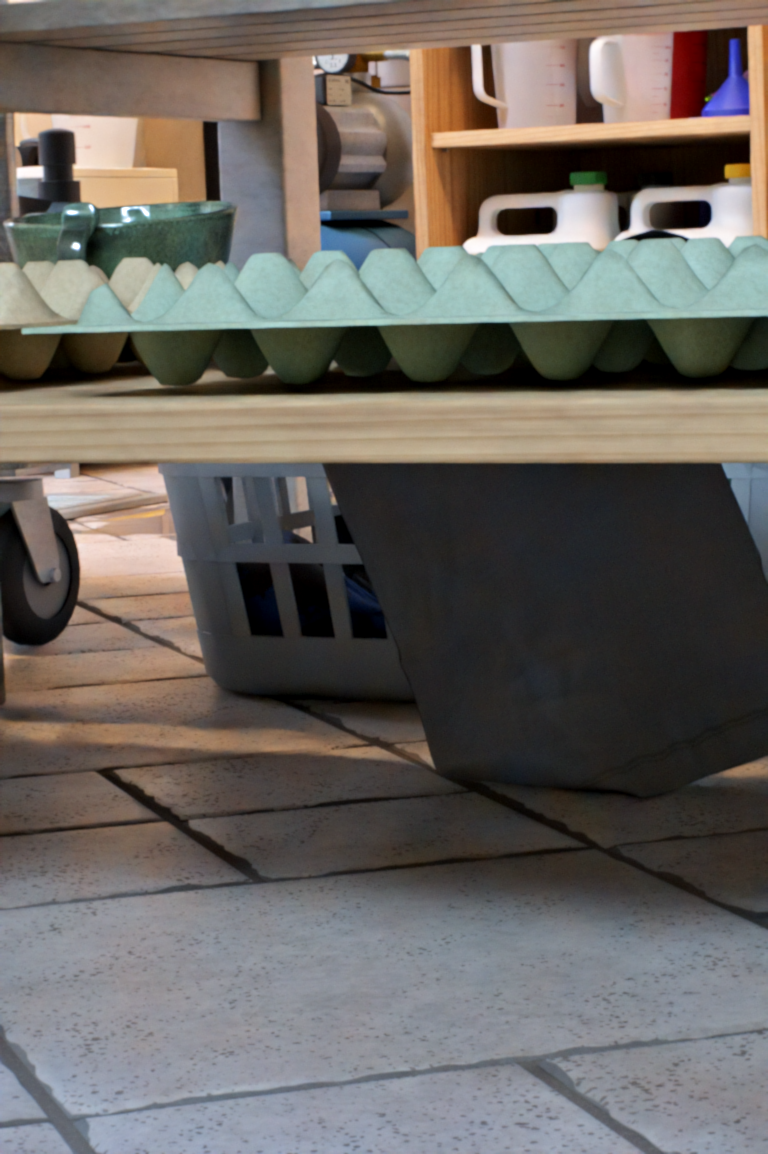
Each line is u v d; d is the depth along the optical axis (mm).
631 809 1415
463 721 1497
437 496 1519
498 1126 912
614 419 904
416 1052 1001
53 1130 926
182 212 1511
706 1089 944
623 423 903
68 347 1167
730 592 1453
